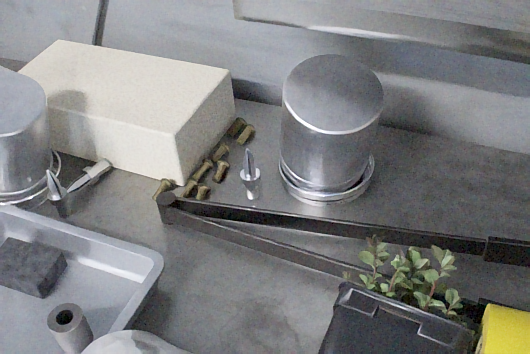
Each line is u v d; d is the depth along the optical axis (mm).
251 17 496
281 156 565
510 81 567
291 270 509
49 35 776
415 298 406
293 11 476
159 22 691
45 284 497
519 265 490
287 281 500
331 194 546
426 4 393
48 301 496
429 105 622
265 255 523
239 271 512
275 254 512
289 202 568
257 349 455
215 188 589
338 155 508
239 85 706
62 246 533
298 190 554
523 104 577
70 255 531
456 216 538
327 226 522
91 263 523
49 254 511
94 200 590
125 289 501
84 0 714
